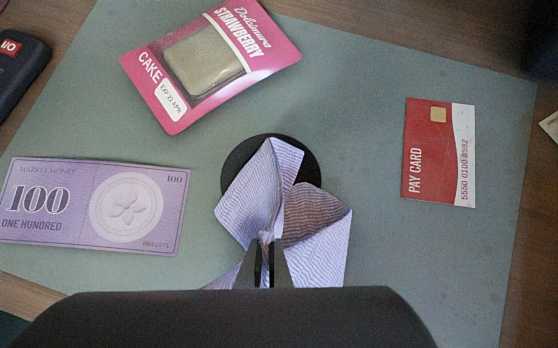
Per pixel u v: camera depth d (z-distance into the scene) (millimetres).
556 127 324
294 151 313
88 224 299
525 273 289
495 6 368
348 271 290
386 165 316
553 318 278
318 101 336
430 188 308
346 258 293
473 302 281
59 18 371
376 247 295
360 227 300
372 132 326
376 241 296
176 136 327
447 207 304
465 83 340
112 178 311
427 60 348
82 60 353
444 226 299
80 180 311
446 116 329
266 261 172
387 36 359
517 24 361
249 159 318
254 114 333
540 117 330
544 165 316
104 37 361
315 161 316
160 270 292
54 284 290
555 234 298
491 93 336
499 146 320
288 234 284
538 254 293
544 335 275
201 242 298
